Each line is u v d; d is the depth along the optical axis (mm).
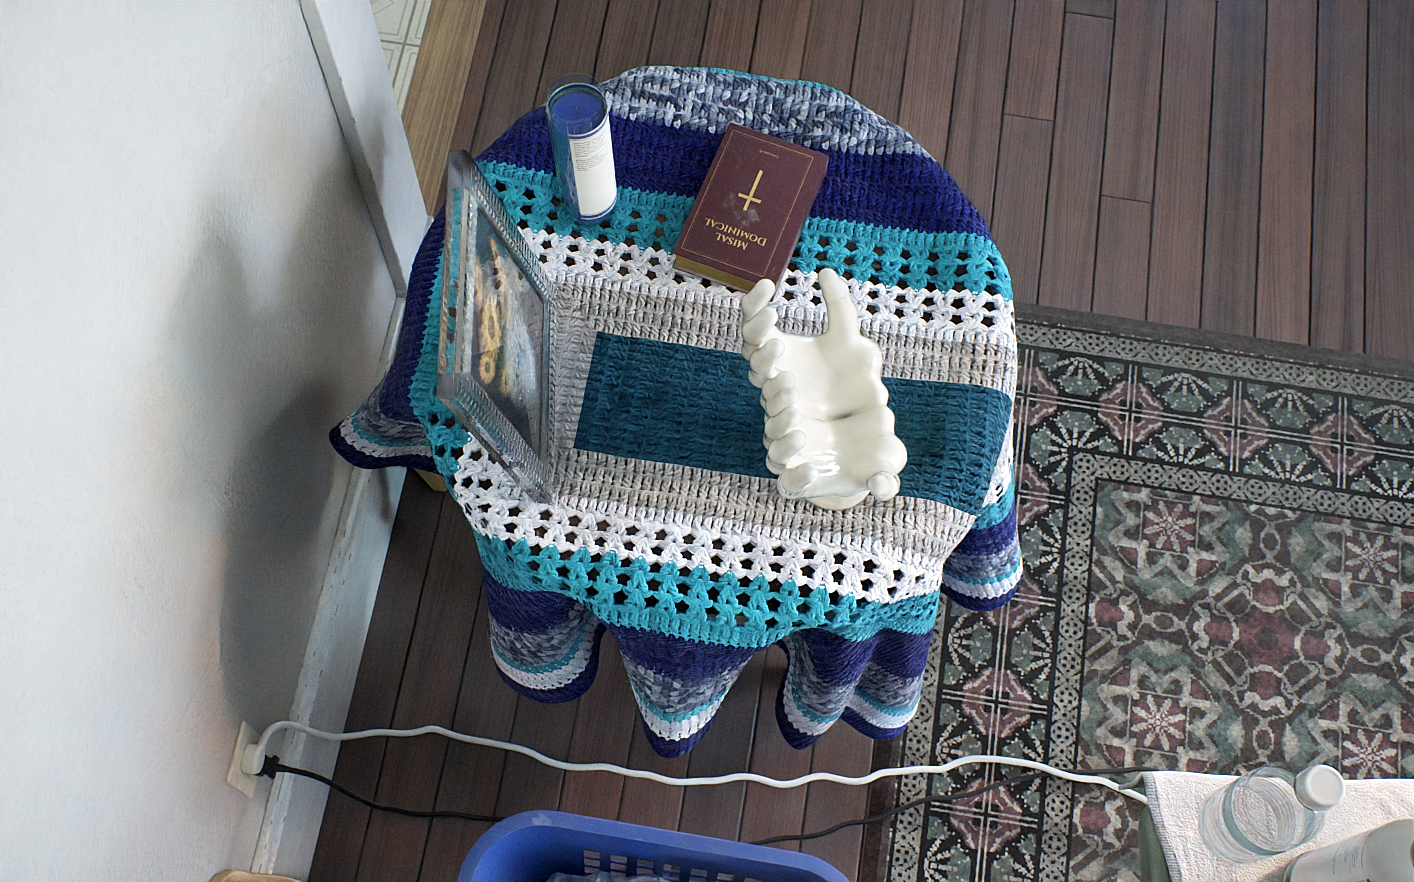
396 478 2393
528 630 1747
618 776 2290
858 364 1553
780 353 1460
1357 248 2607
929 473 1645
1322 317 2562
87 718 1419
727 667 1685
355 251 2051
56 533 1296
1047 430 2481
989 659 2350
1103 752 2302
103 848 1506
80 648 1380
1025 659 2350
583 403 1686
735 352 1708
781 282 1739
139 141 1337
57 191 1204
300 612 2059
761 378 1496
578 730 2314
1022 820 2267
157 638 1561
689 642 1613
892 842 2254
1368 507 2440
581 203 1713
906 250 1759
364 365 2185
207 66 1460
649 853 2051
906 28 2754
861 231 1762
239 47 1532
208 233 1527
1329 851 1295
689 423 1685
